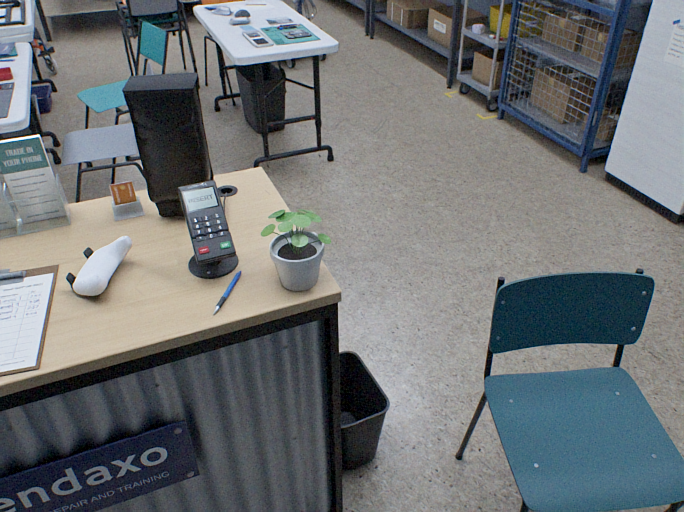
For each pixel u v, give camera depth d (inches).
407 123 164.86
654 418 60.49
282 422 55.83
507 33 162.36
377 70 200.64
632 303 60.57
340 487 64.95
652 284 59.10
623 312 61.25
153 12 171.39
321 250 46.00
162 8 171.60
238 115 170.60
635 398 62.64
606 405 62.26
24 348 42.41
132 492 51.70
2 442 44.26
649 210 126.75
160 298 47.02
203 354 47.30
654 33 115.01
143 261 51.05
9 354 41.94
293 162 146.45
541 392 63.78
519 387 64.21
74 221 56.35
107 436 47.66
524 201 130.28
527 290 59.02
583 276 59.13
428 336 96.26
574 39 143.23
